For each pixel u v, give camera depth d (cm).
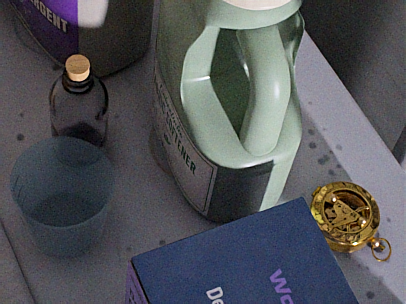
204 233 56.7
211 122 59.3
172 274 55.2
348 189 66.9
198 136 59.6
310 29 102.7
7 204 65.8
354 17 93.5
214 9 52.8
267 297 55.0
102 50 68.1
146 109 70.7
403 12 85.4
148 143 69.3
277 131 57.5
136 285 55.4
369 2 89.9
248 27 52.9
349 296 55.5
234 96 59.8
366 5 90.6
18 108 69.7
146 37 70.7
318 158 70.0
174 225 66.2
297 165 69.5
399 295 65.2
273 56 53.7
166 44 59.6
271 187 63.3
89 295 63.1
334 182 67.4
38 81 71.0
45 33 69.1
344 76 99.9
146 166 68.3
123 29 67.3
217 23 53.0
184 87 59.3
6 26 73.2
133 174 67.9
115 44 68.3
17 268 63.1
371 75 94.8
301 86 73.0
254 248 56.5
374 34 91.3
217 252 56.1
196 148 60.3
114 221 65.9
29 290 62.9
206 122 59.3
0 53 71.9
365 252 66.6
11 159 67.6
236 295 54.9
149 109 70.7
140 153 68.8
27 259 63.9
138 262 55.3
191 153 61.4
